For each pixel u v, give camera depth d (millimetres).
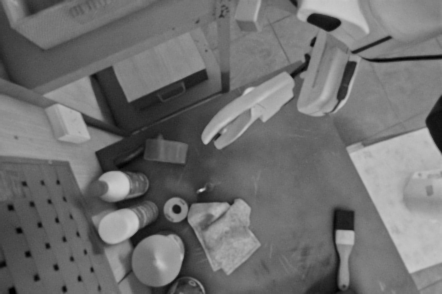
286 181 678
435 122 177
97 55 484
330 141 687
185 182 679
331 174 679
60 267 383
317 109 305
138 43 487
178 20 490
